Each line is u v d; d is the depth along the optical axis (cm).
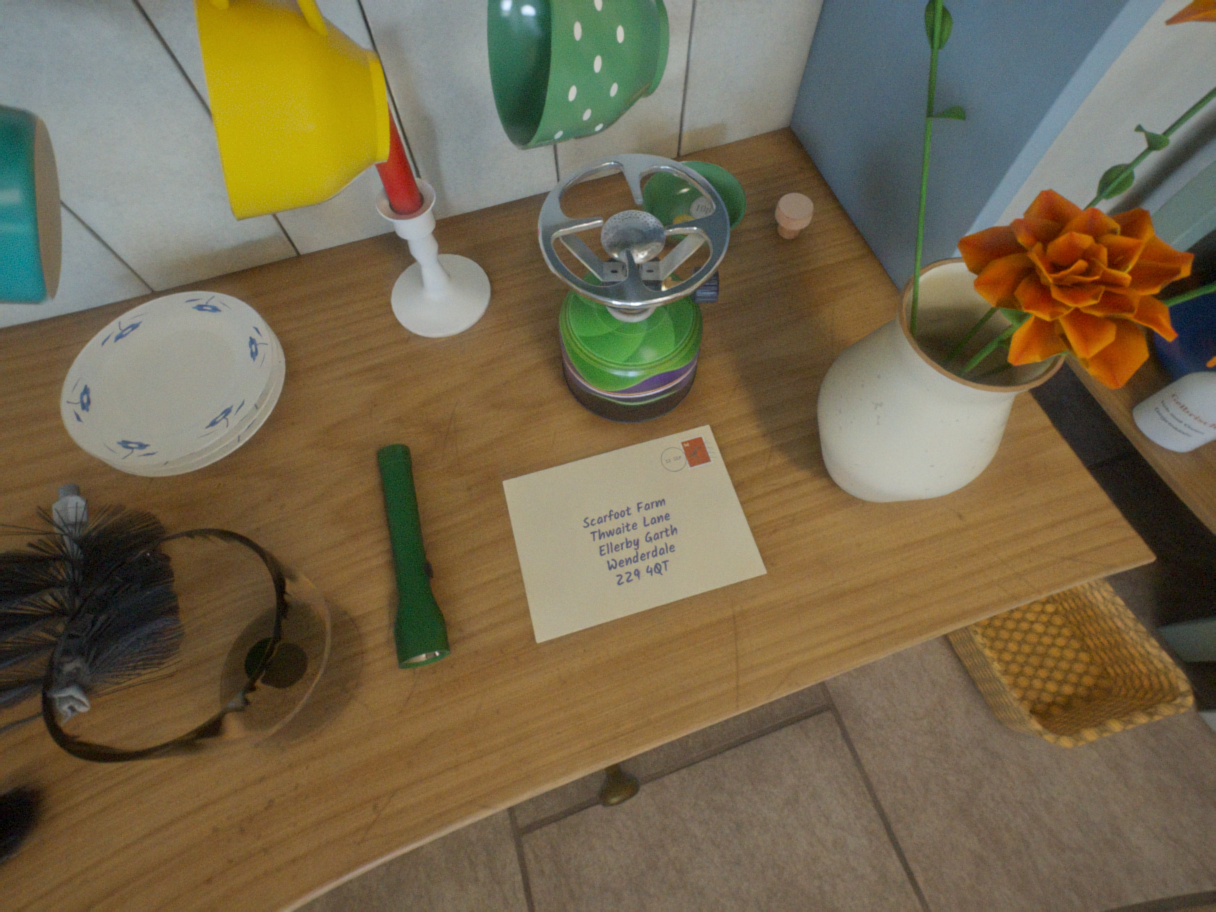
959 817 117.5
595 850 115.3
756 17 58.8
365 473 53.7
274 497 52.9
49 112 47.3
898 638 47.6
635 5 29.4
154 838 43.3
